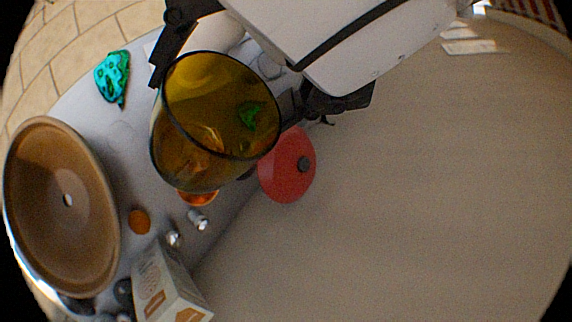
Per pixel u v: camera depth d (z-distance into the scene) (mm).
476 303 82
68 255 99
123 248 230
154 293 156
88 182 179
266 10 57
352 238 265
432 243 187
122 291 187
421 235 206
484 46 485
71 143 129
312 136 597
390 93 577
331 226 304
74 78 473
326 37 69
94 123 204
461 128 298
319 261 259
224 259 343
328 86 97
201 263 357
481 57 444
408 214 244
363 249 241
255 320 205
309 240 301
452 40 738
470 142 260
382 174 337
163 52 65
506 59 331
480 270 111
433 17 56
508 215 125
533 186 105
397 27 63
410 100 483
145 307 132
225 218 426
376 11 54
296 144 311
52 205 106
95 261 139
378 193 308
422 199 249
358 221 285
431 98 436
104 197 175
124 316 159
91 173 170
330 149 492
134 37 763
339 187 369
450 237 175
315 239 297
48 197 100
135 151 275
